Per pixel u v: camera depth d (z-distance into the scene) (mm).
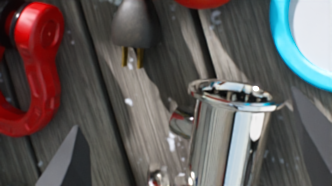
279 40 333
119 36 370
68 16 415
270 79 361
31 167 461
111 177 429
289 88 357
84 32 415
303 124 130
